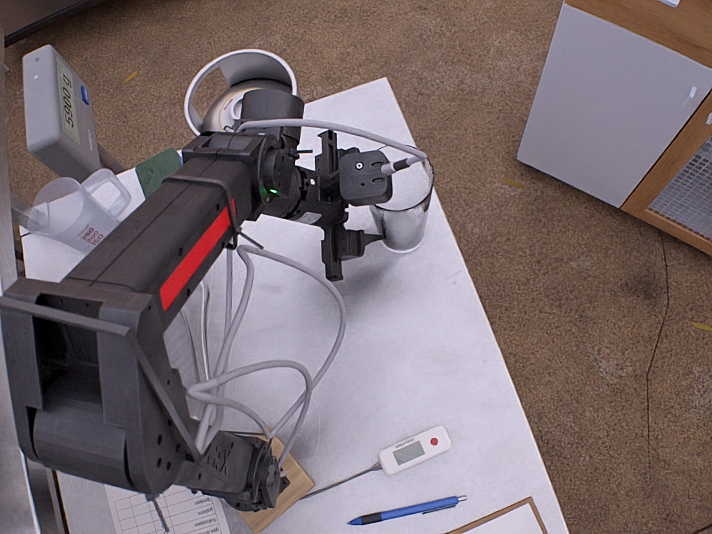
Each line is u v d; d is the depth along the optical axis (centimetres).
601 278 153.3
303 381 69.1
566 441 142.2
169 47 193.7
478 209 163.0
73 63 197.7
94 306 27.4
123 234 33.5
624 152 126.2
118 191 79.9
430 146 170.5
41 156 86.9
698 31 85.2
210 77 187.4
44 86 87.8
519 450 64.0
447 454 64.8
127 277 29.6
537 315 152.5
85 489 68.0
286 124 45.0
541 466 63.2
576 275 154.4
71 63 197.8
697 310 147.6
